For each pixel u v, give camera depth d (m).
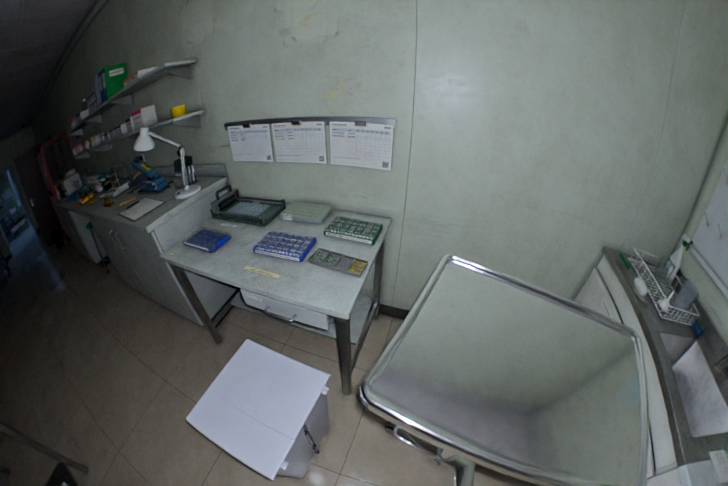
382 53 0.819
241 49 0.937
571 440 0.297
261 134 1.213
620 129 0.583
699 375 0.280
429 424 0.378
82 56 1.047
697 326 0.376
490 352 0.481
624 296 0.695
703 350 0.302
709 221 0.359
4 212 4.174
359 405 1.259
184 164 1.198
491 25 0.599
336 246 1.092
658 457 0.217
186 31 0.895
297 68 0.951
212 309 1.590
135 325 1.617
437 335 0.525
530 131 0.800
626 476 0.178
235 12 0.802
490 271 0.665
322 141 1.143
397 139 1.034
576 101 0.632
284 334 1.630
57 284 1.951
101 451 0.803
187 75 1.058
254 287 0.903
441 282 0.653
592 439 0.281
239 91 1.092
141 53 1.016
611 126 0.603
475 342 0.504
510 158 0.902
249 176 1.417
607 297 0.807
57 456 0.483
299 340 1.595
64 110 1.616
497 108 0.803
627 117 0.531
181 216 1.214
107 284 1.984
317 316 0.869
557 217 0.954
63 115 1.683
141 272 1.429
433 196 1.139
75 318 1.587
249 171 1.394
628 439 0.239
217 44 0.935
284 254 1.016
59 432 0.744
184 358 1.441
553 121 0.731
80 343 1.388
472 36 0.659
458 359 0.475
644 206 0.685
